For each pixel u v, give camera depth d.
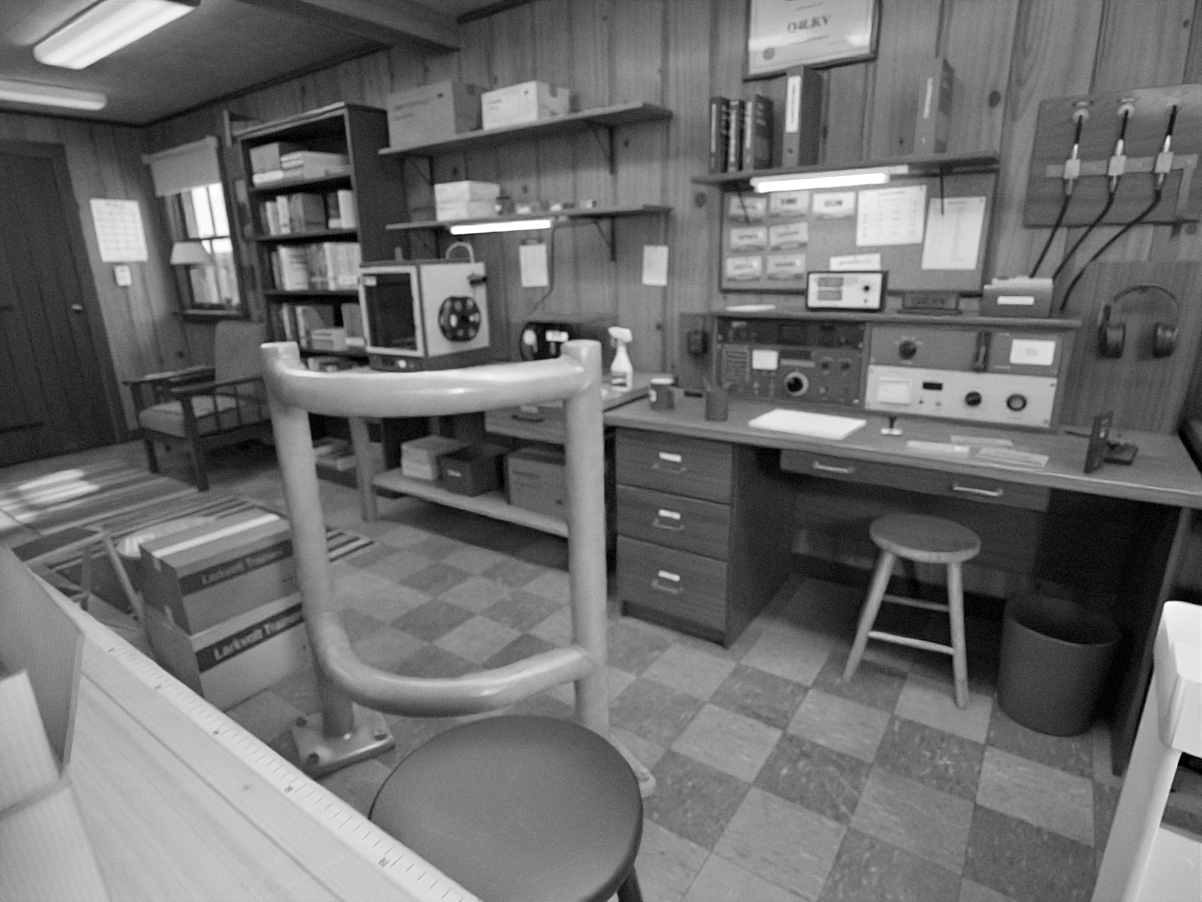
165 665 1.973
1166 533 1.474
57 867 0.336
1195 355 1.790
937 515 2.221
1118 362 1.760
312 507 1.568
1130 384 1.757
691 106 2.418
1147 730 0.919
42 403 4.532
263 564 1.956
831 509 2.432
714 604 2.108
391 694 1.351
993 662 2.033
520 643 2.221
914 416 1.957
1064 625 1.833
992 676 1.967
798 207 2.280
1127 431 1.777
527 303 3.102
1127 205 1.778
